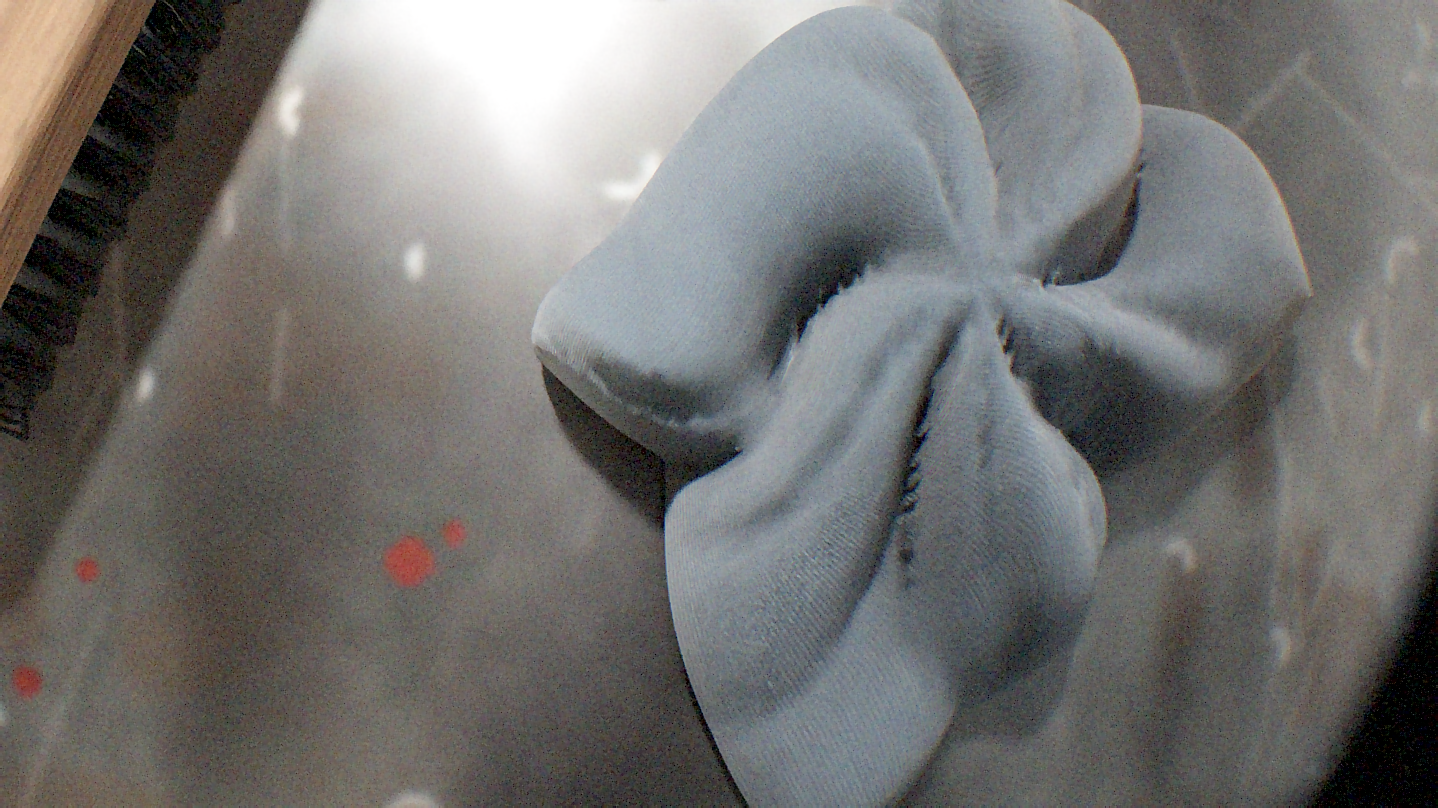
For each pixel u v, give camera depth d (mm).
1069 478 110
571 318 157
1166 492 131
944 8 154
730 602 134
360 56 214
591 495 169
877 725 122
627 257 160
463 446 180
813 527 125
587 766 152
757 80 165
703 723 148
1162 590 125
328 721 169
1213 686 113
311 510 185
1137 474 134
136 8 194
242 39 225
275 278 203
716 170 157
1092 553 111
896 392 123
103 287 215
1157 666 120
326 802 163
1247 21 150
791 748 127
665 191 166
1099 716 121
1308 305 128
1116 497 135
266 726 172
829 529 123
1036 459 109
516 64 203
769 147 150
